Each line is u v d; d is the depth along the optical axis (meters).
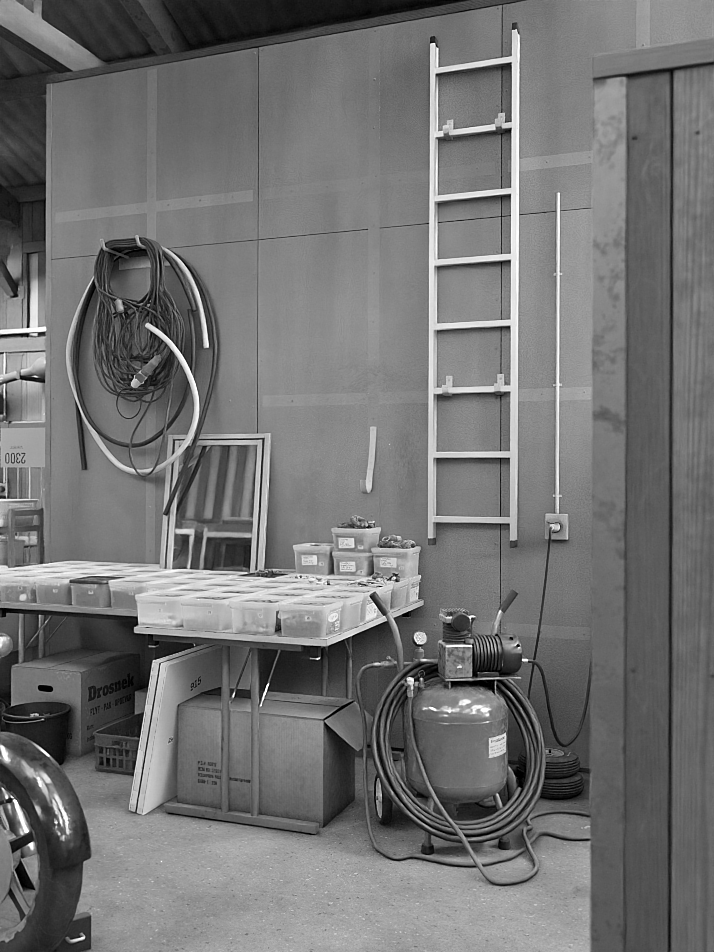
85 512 5.183
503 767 3.389
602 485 1.536
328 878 3.105
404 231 4.541
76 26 6.941
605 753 1.534
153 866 3.197
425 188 4.505
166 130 5.008
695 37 4.080
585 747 4.236
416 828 3.552
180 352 4.855
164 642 5.004
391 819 3.645
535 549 4.317
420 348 4.512
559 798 3.866
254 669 3.564
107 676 4.650
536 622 4.314
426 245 4.502
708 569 1.482
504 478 4.368
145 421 5.049
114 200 5.122
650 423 1.514
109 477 5.128
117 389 5.112
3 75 7.559
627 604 1.526
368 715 3.827
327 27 4.680
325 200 4.686
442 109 4.476
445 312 4.469
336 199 4.665
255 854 3.302
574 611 4.255
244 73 4.846
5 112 7.963
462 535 4.437
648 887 1.513
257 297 4.818
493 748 3.341
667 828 1.504
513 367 4.285
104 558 5.138
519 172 4.347
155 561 5.025
